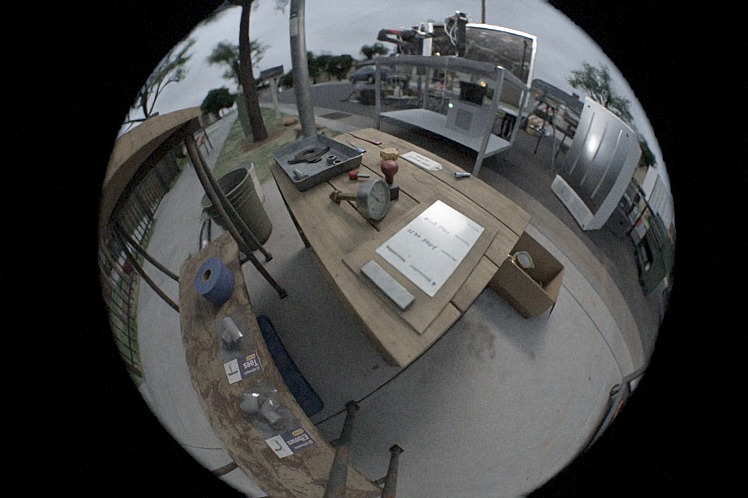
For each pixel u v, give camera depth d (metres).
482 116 1.214
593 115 0.497
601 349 0.380
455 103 1.209
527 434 0.264
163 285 0.590
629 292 0.528
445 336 0.602
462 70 1.275
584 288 0.666
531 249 0.673
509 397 0.412
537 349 0.516
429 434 0.365
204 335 0.300
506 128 2.033
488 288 0.718
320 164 0.443
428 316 0.211
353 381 0.499
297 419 0.227
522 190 1.264
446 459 0.280
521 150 1.996
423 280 0.241
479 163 1.175
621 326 0.395
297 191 0.373
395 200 0.350
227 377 0.248
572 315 0.576
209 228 0.909
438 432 0.367
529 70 0.767
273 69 1.959
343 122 2.240
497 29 0.612
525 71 0.808
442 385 0.486
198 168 0.266
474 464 0.235
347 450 0.170
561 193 1.206
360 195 0.272
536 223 1.016
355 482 0.126
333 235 0.294
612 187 0.570
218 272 0.355
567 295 0.652
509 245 0.286
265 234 0.843
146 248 0.771
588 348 0.427
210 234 0.895
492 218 0.328
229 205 0.461
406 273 0.248
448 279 0.243
